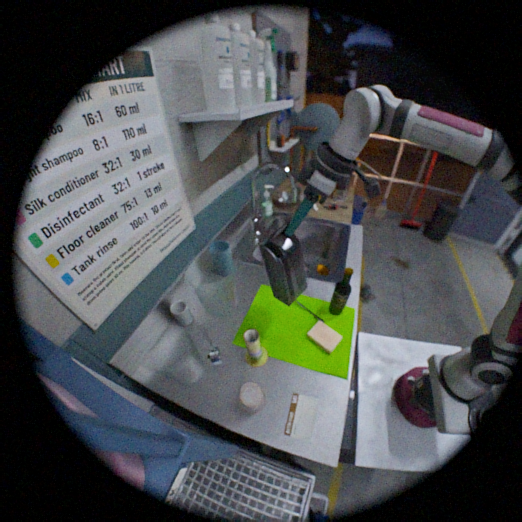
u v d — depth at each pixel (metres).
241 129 0.843
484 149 0.175
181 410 0.870
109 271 0.433
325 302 0.733
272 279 0.517
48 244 0.296
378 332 1.571
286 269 0.449
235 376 0.553
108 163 0.369
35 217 0.266
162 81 0.425
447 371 0.383
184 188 0.621
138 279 0.521
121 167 0.400
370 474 0.915
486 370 0.293
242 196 1.016
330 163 0.288
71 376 0.271
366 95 0.217
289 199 1.335
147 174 0.470
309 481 0.462
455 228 2.417
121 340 0.506
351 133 0.257
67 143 0.282
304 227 1.156
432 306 1.728
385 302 1.780
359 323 1.636
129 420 0.237
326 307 0.718
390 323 1.625
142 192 0.471
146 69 0.368
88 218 0.360
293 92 1.342
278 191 1.350
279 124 1.138
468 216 2.256
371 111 0.222
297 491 0.445
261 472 0.480
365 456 0.428
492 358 0.287
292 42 1.082
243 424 0.465
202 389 0.525
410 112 0.206
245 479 0.491
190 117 0.500
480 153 0.180
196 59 0.496
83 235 0.358
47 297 0.313
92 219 0.369
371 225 2.686
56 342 0.337
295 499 0.430
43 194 0.270
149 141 0.446
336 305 0.651
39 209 0.269
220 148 0.742
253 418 0.476
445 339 1.486
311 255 1.262
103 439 0.110
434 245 2.381
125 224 0.448
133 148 0.413
